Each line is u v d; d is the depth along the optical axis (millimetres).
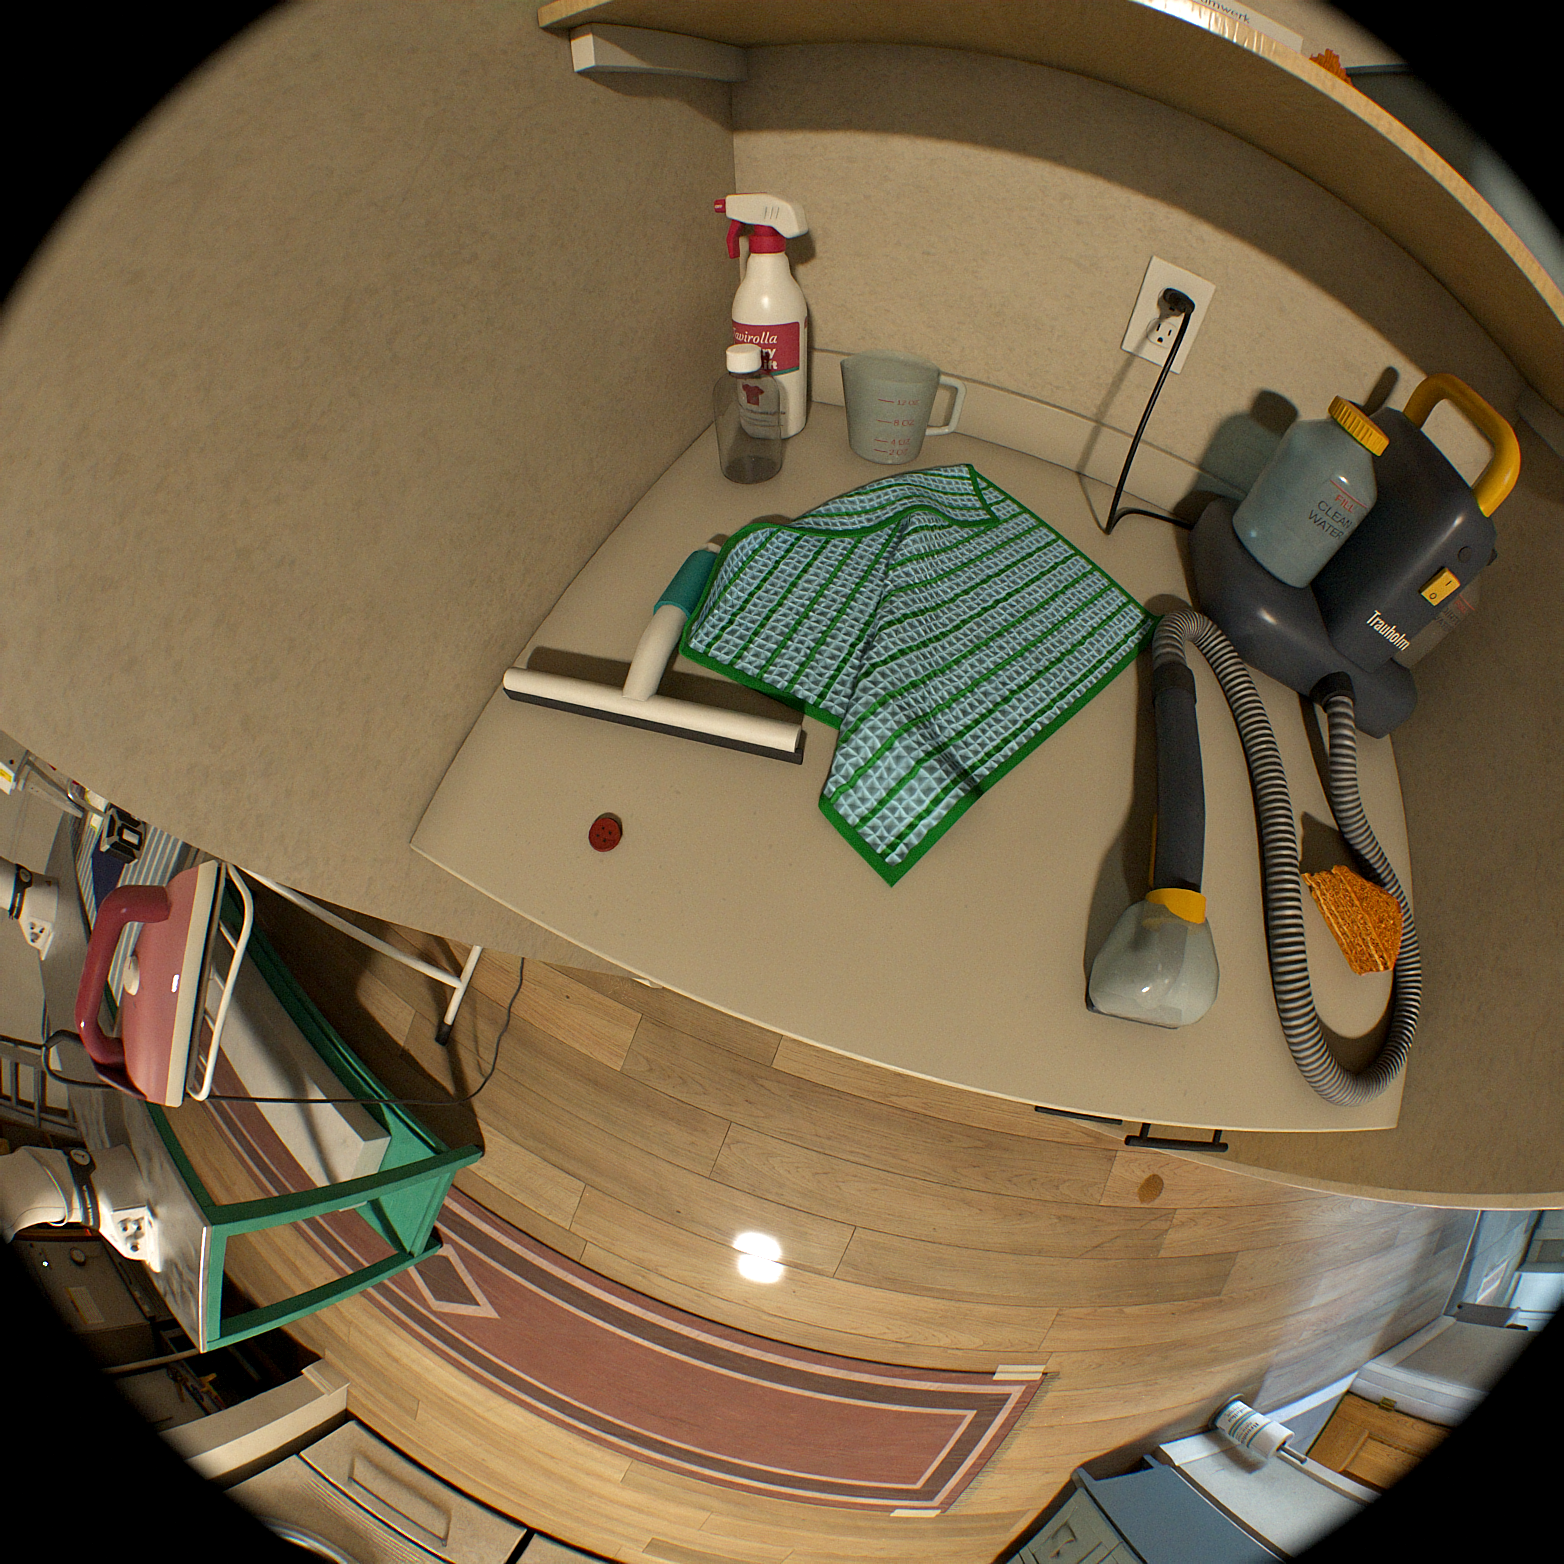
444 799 324
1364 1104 206
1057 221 268
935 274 367
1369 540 245
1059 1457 434
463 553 285
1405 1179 142
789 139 259
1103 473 483
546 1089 979
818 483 465
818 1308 766
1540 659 130
